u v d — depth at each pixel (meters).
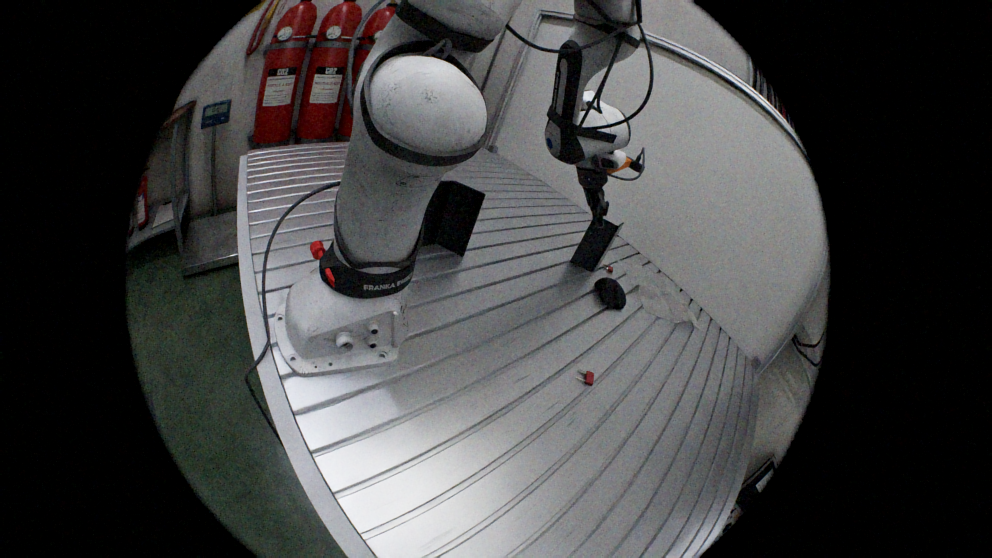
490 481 0.334
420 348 0.473
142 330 0.696
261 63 1.153
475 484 0.326
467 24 0.215
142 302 0.788
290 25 0.933
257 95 1.305
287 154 0.890
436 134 0.203
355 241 0.330
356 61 1.464
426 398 0.407
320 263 0.357
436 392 0.420
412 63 0.193
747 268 0.792
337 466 0.288
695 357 0.693
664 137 0.936
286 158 0.857
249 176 0.704
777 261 0.678
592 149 0.518
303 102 1.426
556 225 1.036
